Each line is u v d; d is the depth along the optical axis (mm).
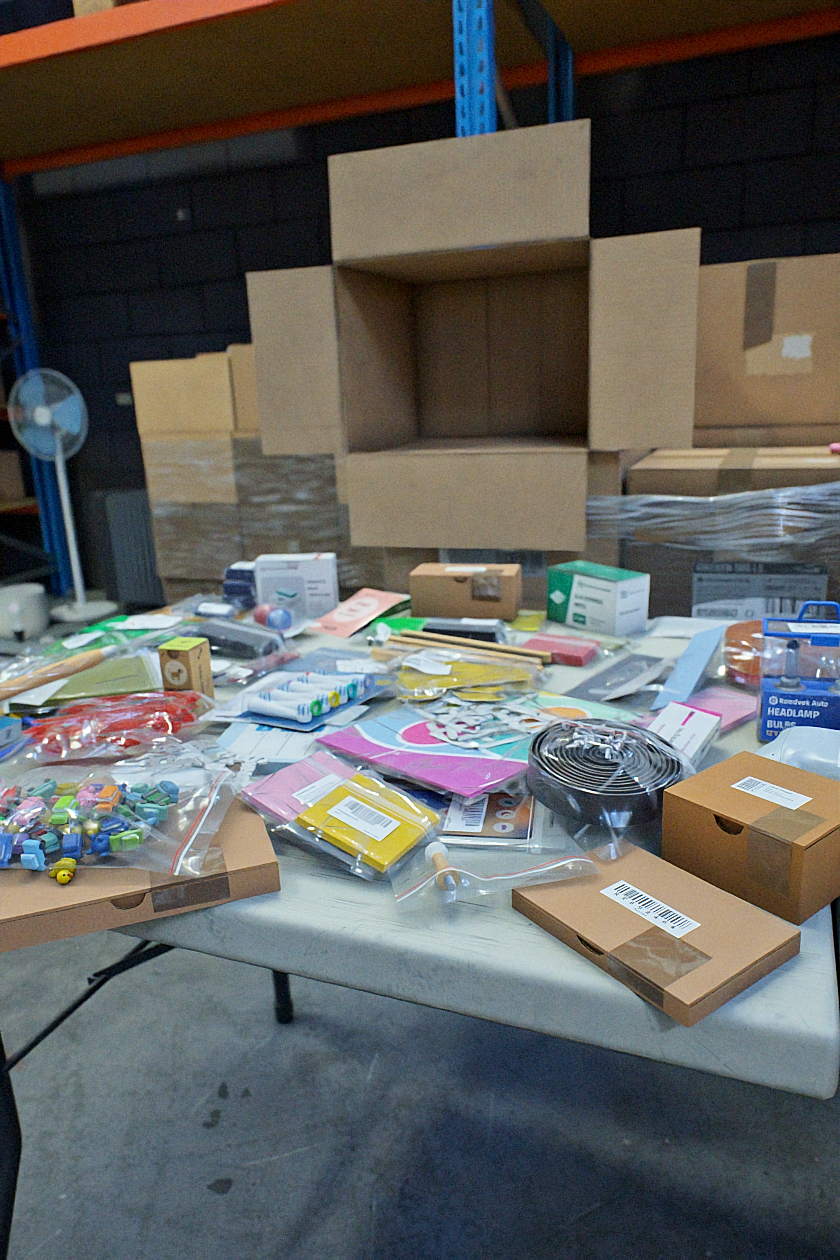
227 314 4217
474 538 1429
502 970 497
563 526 1373
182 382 3024
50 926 534
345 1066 1413
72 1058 1457
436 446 1549
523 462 1369
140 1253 1120
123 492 4275
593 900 529
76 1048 1479
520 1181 1196
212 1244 1128
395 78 3320
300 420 1478
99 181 4279
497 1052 1427
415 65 3194
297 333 1439
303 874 597
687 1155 1224
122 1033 1508
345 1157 1246
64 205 4390
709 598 1356
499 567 1218
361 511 1484
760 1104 1303
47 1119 1335
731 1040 453
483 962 502
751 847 533
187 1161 1251
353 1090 1364
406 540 1470
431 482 1430
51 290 4558
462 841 622
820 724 749
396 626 1165
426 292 1712
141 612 4434
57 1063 1447
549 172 1247
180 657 876
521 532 1399
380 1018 1516
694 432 1634
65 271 4494
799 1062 442
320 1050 1449
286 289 1424
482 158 1274
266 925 555
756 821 534
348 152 3789
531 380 1693
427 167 1304
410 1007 1539
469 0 2296
